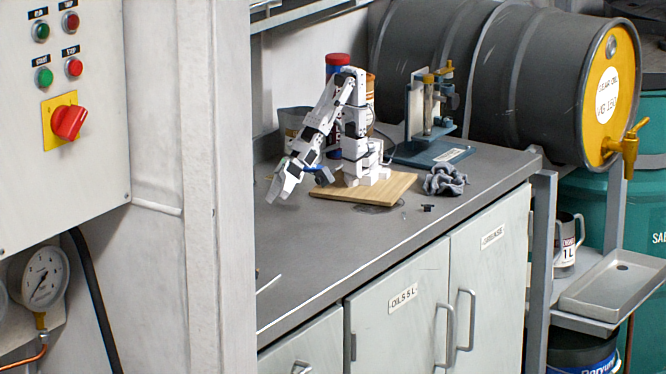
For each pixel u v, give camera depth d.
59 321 2.194
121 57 1.961
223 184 1.963
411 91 3.158
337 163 3.213
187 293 2.051
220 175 1.953
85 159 1.941
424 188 3.025
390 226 2.862
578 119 3.288
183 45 1.905
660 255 3.946
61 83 1.871
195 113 1.929
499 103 3.401
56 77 1.860
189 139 1.949
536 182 3.336
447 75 3.206
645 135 3.805
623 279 3.646
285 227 2.857
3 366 2.120
